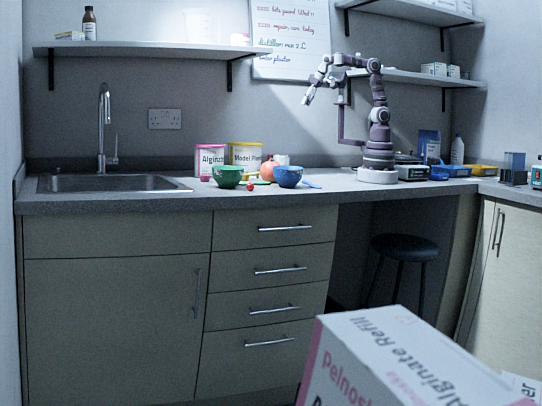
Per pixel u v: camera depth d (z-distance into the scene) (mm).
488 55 1456
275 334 1312
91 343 1308
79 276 1279
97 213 1216
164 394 1335
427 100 1765
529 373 848
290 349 1321
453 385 128
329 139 1791
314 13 1708
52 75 1750
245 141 1704
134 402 1338
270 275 1284
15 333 1192
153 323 1300
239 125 1784
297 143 1794
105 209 1214
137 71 1757
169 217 1258
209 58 1716
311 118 1780
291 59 1736
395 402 134
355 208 1833
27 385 1328
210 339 1310
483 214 1208
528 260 950
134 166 1794
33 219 1257
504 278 1061
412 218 1546
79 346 1309
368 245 1858
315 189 1262
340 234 1849
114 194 1285
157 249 1270
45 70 1756
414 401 127
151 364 1319
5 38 1051
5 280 975
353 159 1792
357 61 1343
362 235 1851
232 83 1762
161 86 1764
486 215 1187
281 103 1772
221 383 1333
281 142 1793
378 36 1728
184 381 1329
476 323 1176
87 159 1790
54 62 1752
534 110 1193
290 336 1314
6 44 1077
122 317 1297
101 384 1327
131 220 1259
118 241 1266
